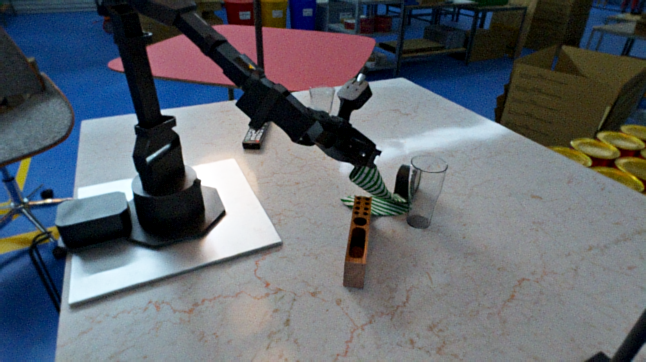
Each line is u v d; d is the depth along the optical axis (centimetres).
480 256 73.0
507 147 112.9
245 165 99.5
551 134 235.5
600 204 89.1
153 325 58.0
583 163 142.2
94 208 71.7
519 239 77.6
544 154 109.8
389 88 155.3
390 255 72.5
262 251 72.4
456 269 69.9
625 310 63.1
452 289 65.8
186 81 166.3
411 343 56.7
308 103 138.4
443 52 447.1
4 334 141.5
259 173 96.3
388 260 71.4
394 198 82.1
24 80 184.7
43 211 204.0
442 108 138.2
